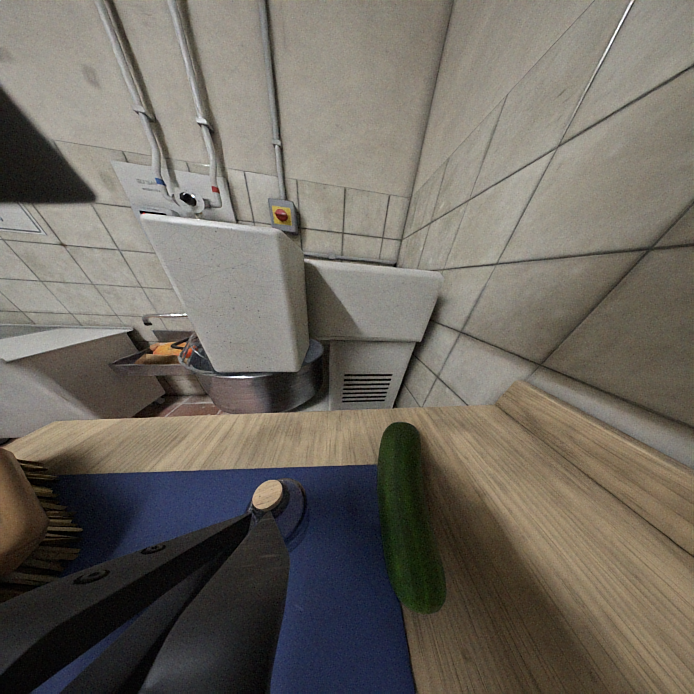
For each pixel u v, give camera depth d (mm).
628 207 198
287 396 642
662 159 178
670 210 173
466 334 433
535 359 284
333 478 183
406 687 90
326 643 99
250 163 663
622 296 200
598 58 224
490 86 384
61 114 555
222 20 497
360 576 123
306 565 126
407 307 460
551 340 264
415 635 105
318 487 174
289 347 311
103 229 723
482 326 386
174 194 624
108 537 132
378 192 756
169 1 455
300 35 524
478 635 107
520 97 319
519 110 320
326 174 705
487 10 398
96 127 577
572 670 99
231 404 600
